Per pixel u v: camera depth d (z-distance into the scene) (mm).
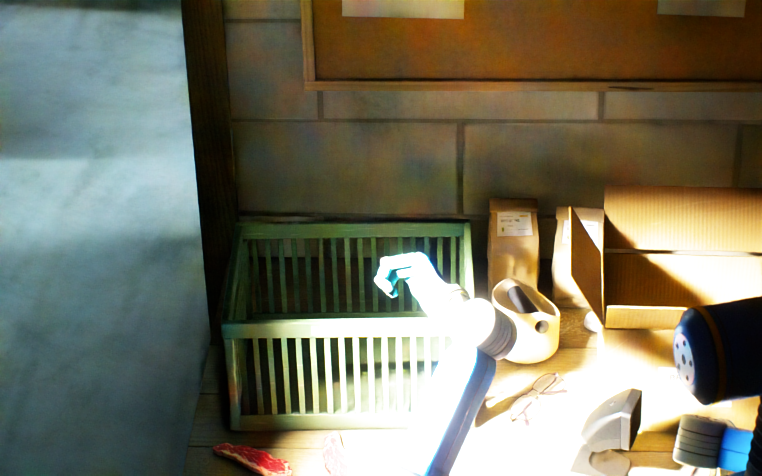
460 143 3383
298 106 3355
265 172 3432
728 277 3136
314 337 2965
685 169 3386
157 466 4331
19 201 5336
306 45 3269
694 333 2118
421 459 2499
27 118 5748
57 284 4975
